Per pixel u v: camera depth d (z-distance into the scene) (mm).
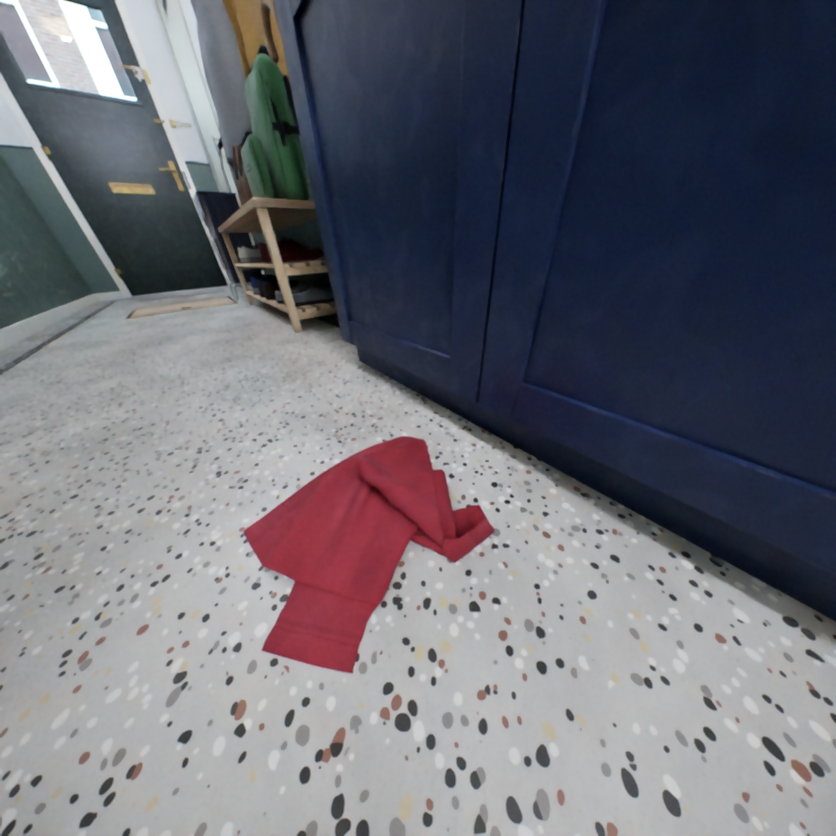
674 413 212
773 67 123
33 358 905
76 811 139
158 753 159
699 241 166
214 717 173
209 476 375
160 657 201
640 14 146
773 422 171
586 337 241
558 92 183
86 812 139
